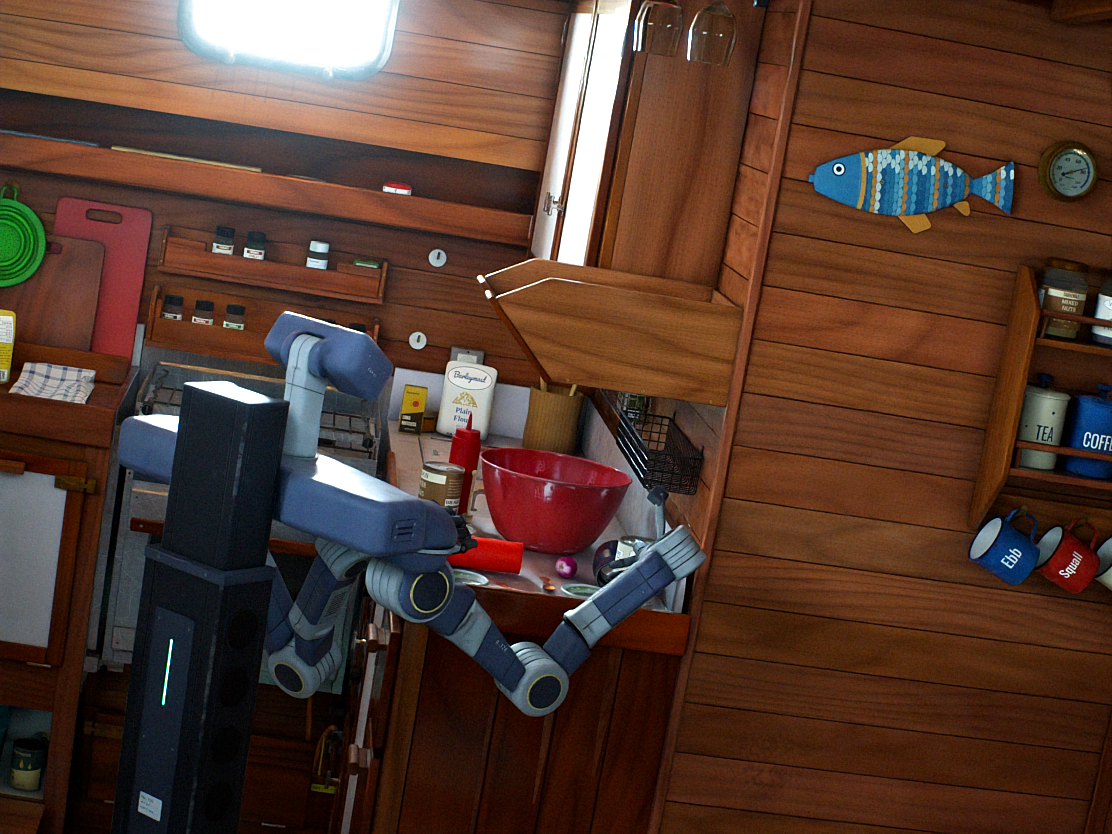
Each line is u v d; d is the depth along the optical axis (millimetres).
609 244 3935
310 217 5161
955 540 3780
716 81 3906
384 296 5209
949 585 3792
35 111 5050
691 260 3955
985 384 3739
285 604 3581
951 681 3822
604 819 3803
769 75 3784
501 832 3788
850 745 3823
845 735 3819
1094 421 3670
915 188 3655
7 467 4571
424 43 4957
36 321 5083
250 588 3215
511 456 4304
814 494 3740
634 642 3729
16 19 4855
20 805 4691
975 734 3844
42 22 4862
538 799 3785
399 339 5230
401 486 4533
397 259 5198
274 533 4703
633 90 3894
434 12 4948
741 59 3903
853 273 3684
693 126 3915
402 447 4939
